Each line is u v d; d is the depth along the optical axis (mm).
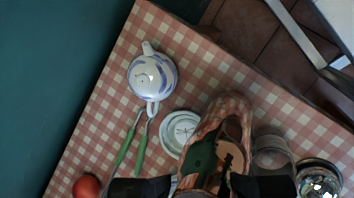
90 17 406
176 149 481
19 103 376
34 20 309
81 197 526
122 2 466
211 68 438
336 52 1041
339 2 353
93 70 522
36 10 303
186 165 233
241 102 382
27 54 332
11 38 295
